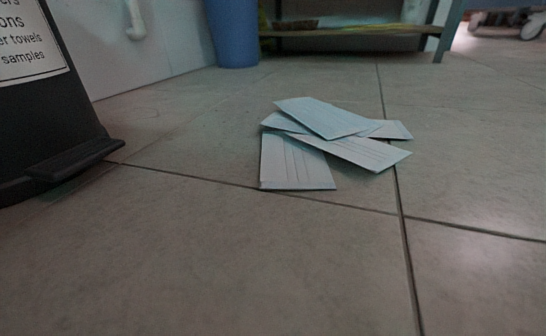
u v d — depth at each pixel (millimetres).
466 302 171
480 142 377
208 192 291
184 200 280
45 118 285
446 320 161
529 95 572
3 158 262
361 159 307
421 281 185
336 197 275
